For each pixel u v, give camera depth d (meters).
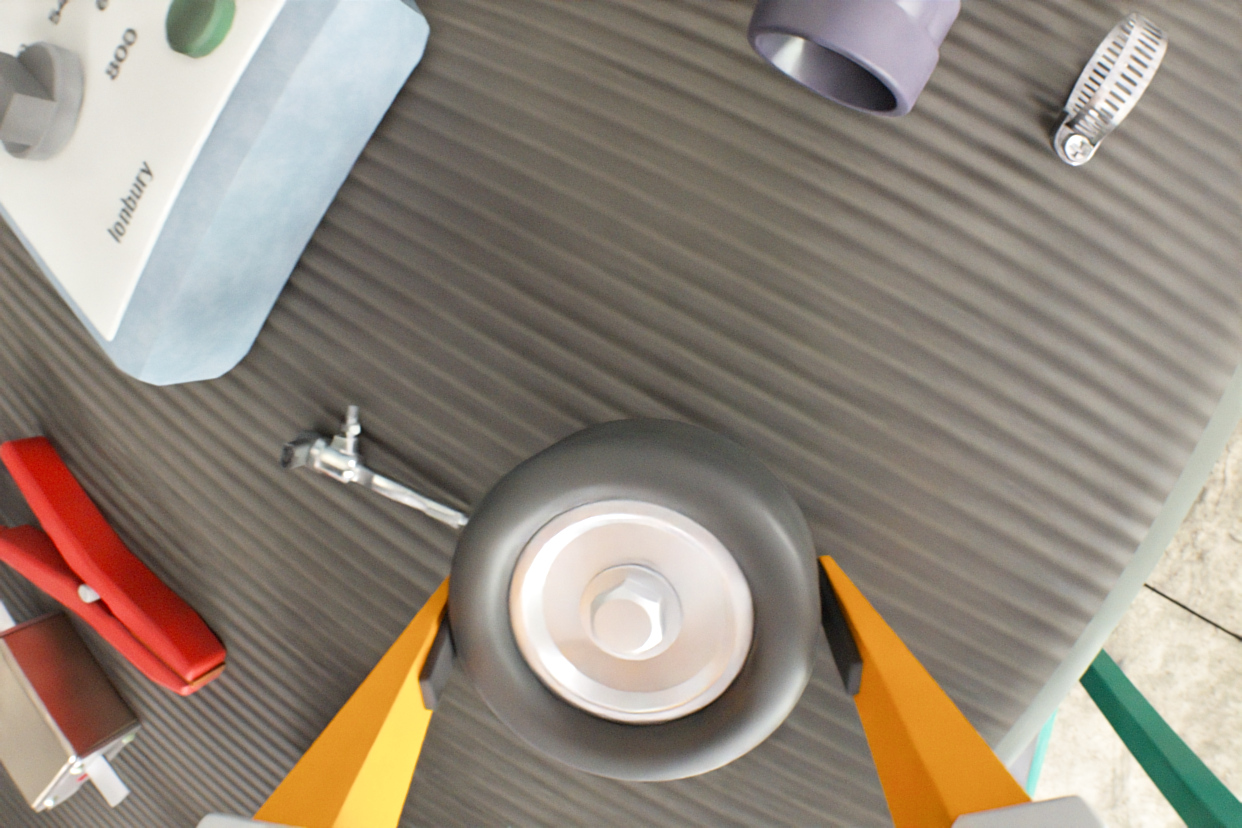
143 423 0.190
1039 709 0.133
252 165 0.133
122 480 0.194
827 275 0.140
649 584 0.113
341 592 0.173
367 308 0.167
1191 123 0.117
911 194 0.135
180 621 0.179
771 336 0.143
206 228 0.135
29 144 0.130
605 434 0.112
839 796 0.142
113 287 0.137
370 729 0.086
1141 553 0.126
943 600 0.135
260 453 0.178
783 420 0.143
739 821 0.148
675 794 0.152
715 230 0.145
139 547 0.194
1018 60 0.127
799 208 0.141
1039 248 0.128
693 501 0.103
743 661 0.107
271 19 0.125
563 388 0.155
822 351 0.141
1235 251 0.115
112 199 0.137
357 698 0.093
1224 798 0.379
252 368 0.177
